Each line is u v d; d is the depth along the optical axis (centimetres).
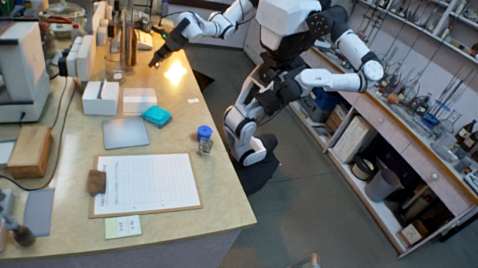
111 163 71.5
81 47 88.6
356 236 172.1
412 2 201.4
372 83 83.8
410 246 164.3
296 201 185.4
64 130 76.0
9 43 54.1
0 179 55.5
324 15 84.8
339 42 87.8
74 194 60.4
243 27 374.2
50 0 145.4
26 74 63.1
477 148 160.3
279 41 106.0
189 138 90.0
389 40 231.9
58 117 79.5
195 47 366.6
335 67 217.5
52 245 48.7
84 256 56.1
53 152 68.1
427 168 144.7
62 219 54.2
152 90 107.4
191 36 93.8
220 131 226.5
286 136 248.2
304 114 268.6
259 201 176.6
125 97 98.4
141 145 80.9
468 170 129.6
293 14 93.0
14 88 64.1
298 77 86.6
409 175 191.3
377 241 172.6
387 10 212.0
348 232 173.5
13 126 70.2
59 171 64.0
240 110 134.3
